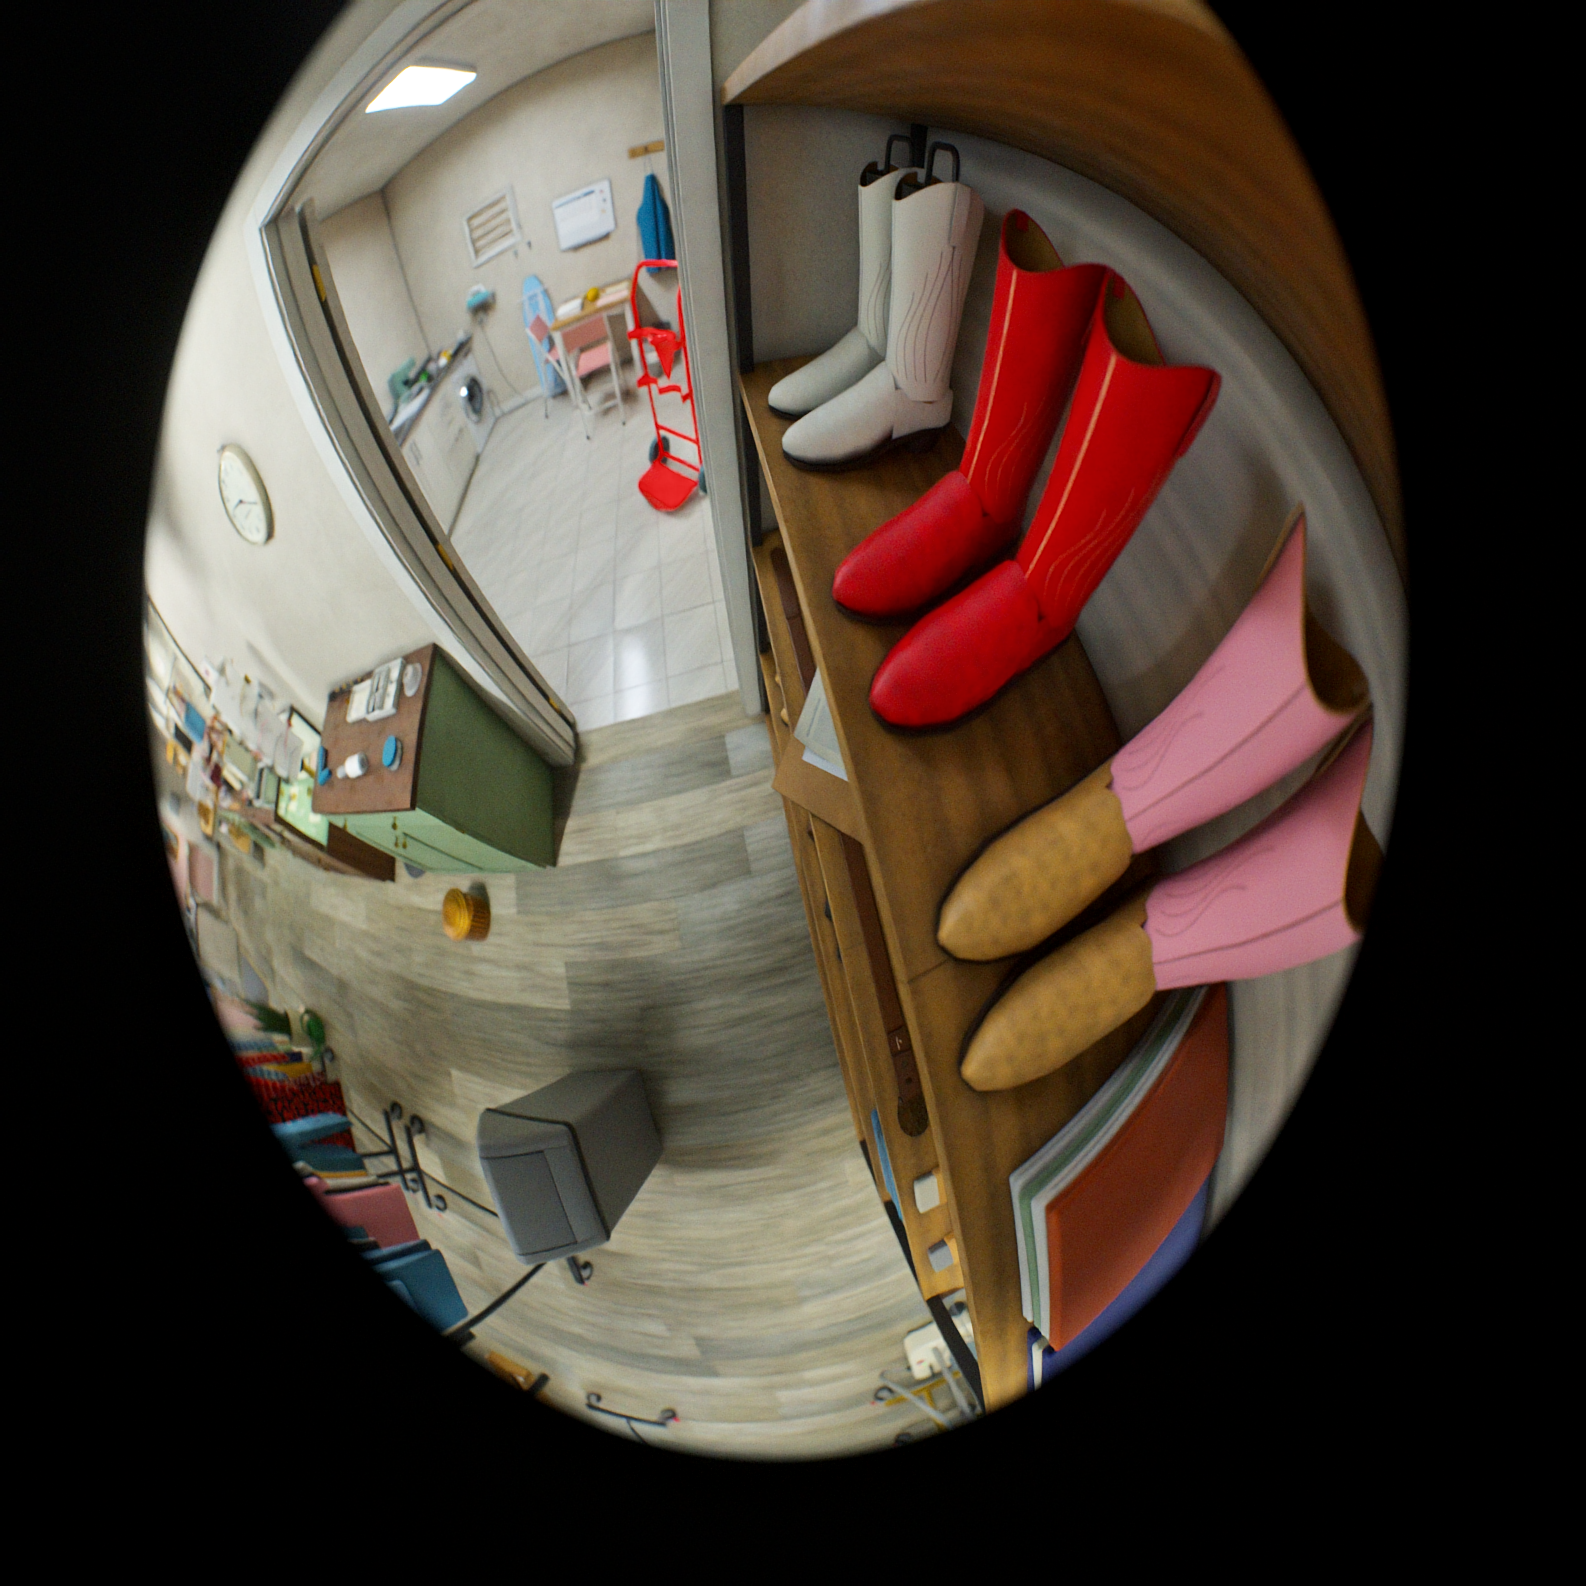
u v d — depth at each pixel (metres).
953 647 0.330
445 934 1.160
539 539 2.369
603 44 1.340
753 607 1.254
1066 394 0.251
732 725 1.758
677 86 0.324
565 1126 0.525
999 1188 0.130
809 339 0.708
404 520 0.671
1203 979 0.082
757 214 0.515
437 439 2.204
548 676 1.876
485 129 1.378
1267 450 0.094
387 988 0.879
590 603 2.096
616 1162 0.599
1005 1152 0.151
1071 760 0.326
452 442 2.440
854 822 0.675
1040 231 0.221
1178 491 0.215
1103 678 0.359
